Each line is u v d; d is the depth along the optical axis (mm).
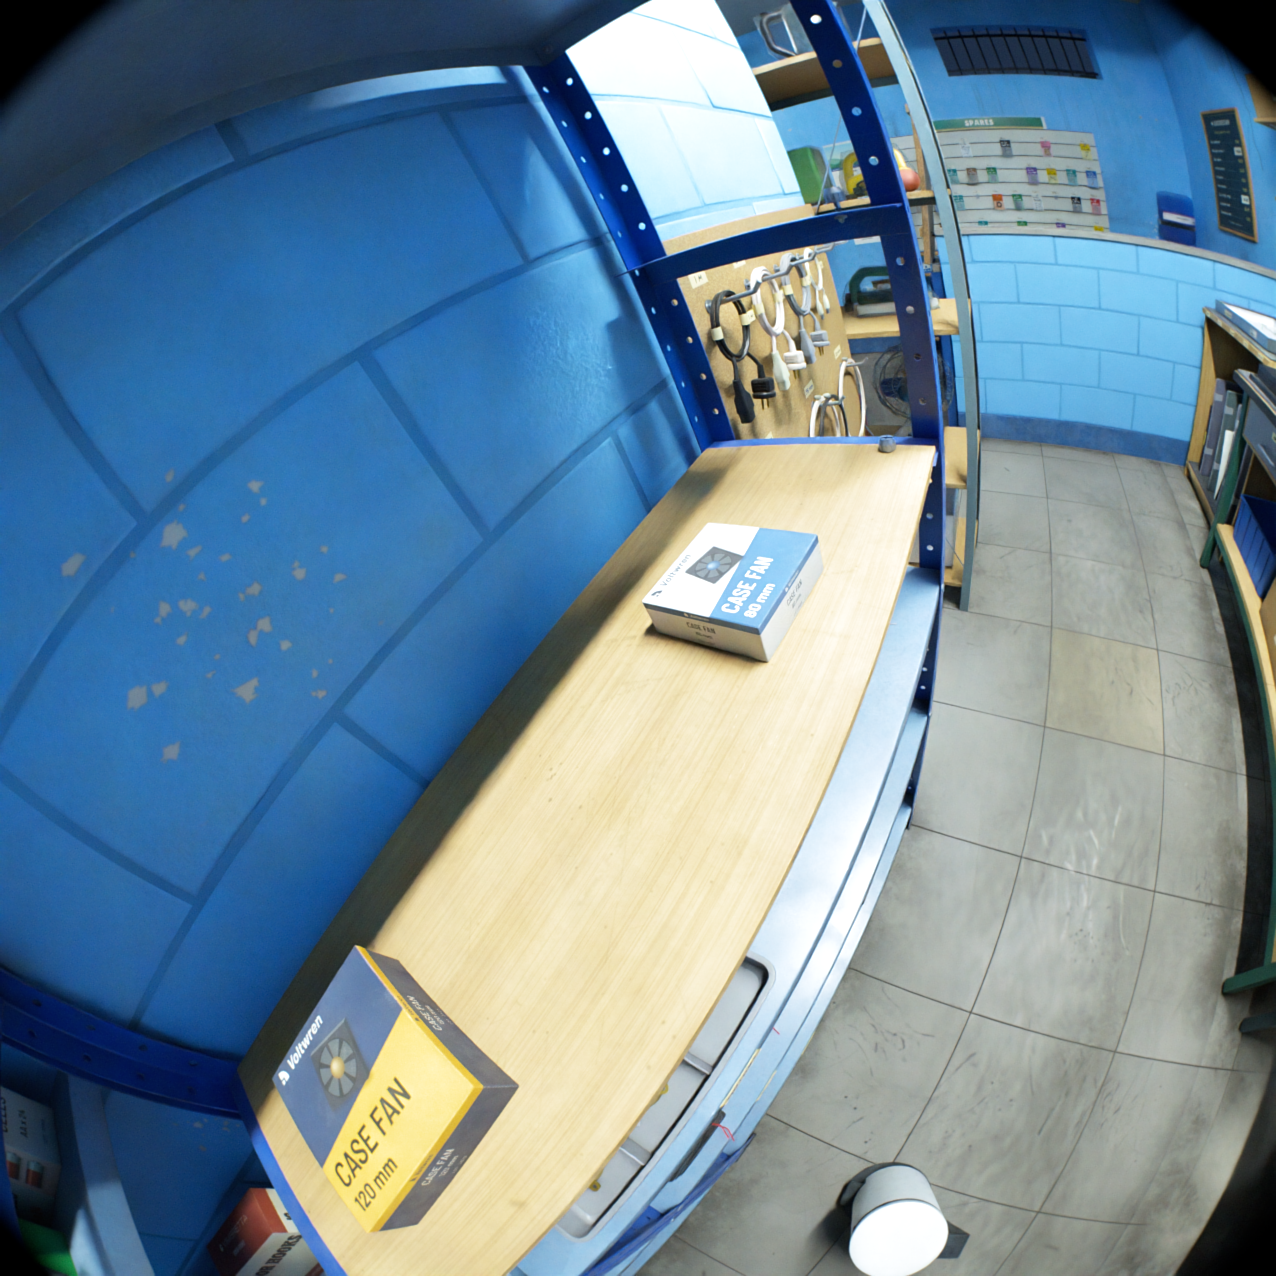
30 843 143
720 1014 341
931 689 692
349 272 252
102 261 111
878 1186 504
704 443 597
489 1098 175
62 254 83
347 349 274
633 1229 341
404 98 206
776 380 694
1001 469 1812
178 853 239
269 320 223
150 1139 157
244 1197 181
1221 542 869
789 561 327
